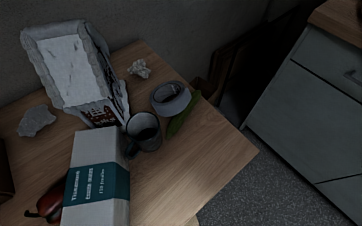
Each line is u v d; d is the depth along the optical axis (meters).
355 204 0.844
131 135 0.441
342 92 0.615
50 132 0.514
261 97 0.937
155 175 0.450
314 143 0.833
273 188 1.114
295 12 1.066
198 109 0.548
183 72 1.112
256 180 1.139
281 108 0.872
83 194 0.329
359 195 0.797
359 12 0.518
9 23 0.443
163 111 0.486
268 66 1.505
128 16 0.630
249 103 1.395
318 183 0.967
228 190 1.111
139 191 0.432
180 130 0.513
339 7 0.532
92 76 0.349
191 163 0.465
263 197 1.089
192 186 0.436
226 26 1.069
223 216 1.041
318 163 0.883
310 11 1.051
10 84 0.537
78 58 0.333
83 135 0.390
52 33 0.305
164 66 0.642
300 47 0.639
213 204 1.073
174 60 0.971
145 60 0.658
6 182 0.426
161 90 0.541
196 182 0.441
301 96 0.747
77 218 0.310
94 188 0.334
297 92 0.752
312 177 0.975
